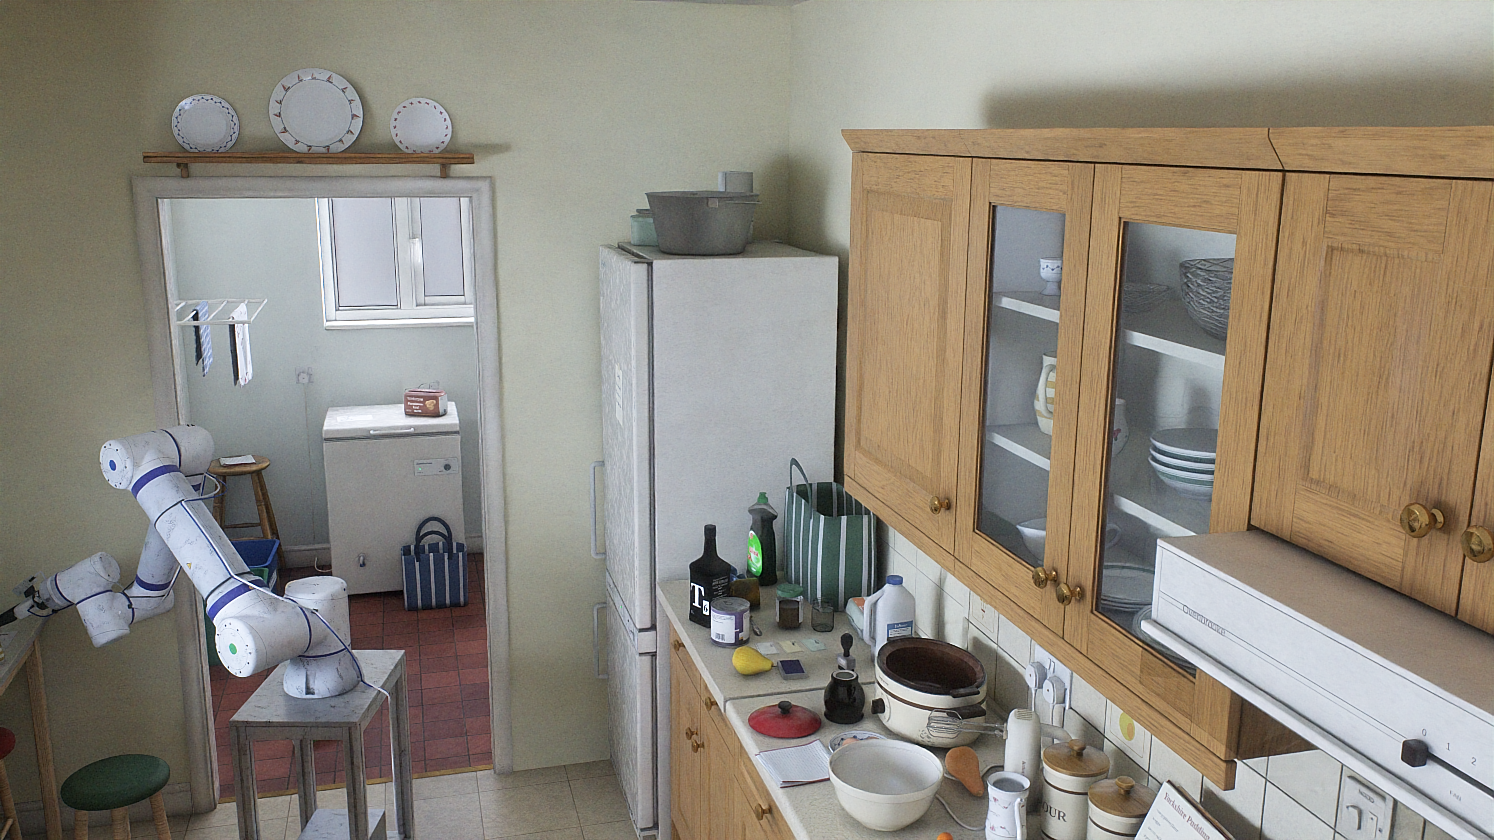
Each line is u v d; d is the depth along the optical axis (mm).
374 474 5915
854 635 3308
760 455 3724
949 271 2281
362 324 6301
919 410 2432
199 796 4136
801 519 3539
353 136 3792
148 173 3713
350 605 5961
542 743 4437
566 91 3979
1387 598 1268
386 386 6414
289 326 6227
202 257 6054
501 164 3974
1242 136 1428
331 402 6359
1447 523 1207
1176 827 2055
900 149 2440
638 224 3920
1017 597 2074
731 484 3719
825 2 3788
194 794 4130
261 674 5204
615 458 3949
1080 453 1855
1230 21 1979
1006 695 2836
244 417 6263
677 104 4081
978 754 2680
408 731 3713
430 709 4898
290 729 3235
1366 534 1309
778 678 3044
